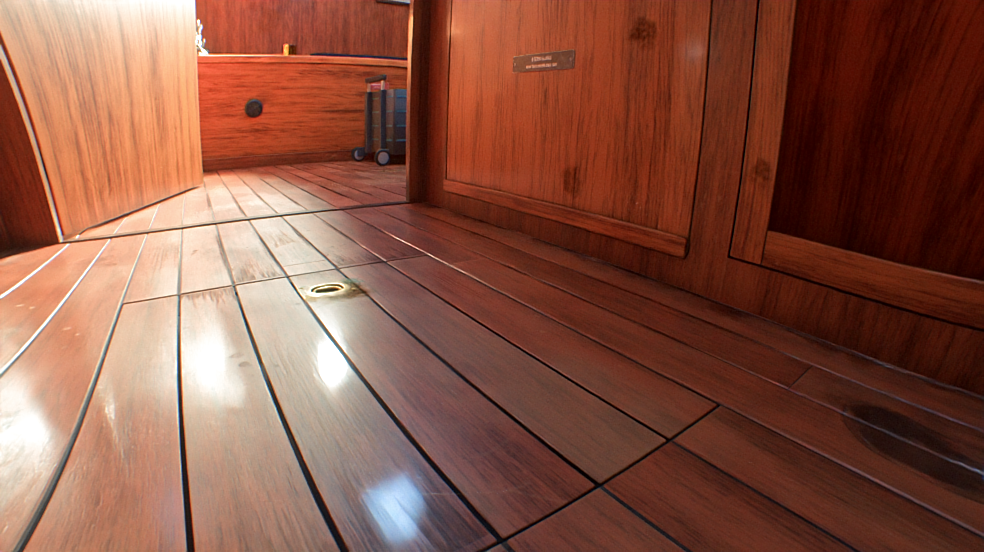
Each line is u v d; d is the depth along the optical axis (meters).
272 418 0.310
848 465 0.269
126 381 0.329
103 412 0.288
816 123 0.442
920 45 0.356
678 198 0.608
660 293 0.601
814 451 0.288
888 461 0.271
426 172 1.182
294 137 2.268
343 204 1.147
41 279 0.543
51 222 0.713
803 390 0.365
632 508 0.248
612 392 0.369
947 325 0.366
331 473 0.263
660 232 0.634
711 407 0.346
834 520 0.225
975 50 0.332
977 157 0.339
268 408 0.321
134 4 0.973
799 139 0.461
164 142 1.180
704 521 0.233
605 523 0.235
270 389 0.347
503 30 0.846
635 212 0.673
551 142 0.794
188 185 1.376
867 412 0.327
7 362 0.340
